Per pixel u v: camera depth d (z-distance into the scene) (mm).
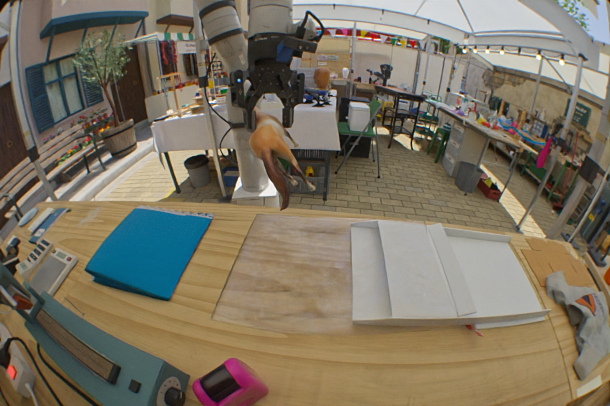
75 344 149
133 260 324
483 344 244
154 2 2801
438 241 362
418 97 2368
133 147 2799
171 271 330
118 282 290
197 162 1834
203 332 269
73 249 368
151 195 1953
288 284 335
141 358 167
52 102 1762
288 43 229
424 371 230
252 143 305
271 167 291
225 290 322
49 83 1455
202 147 1581
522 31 889
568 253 369
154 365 165
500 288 306
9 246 329
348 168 2320
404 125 4111
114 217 462
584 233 1539
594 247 1274
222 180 1721
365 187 2024
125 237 355
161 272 324
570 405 109
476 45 1814
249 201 659
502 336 247
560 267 334
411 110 4539
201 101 1489
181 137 1526
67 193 1962
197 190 1983
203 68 1108
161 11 3097
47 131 1815
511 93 3062
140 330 257
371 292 315
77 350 145
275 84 312
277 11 218
